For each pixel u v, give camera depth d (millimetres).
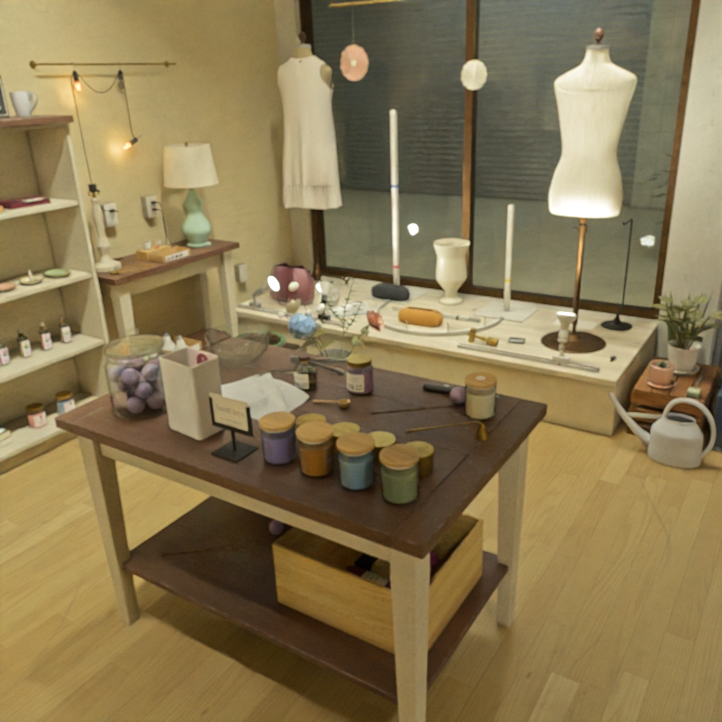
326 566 1856
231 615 1980
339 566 2149
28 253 3410
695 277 3729
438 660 1802
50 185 3343
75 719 1967
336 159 4448
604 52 3130
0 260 3300
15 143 3265
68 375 3716
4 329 3374
